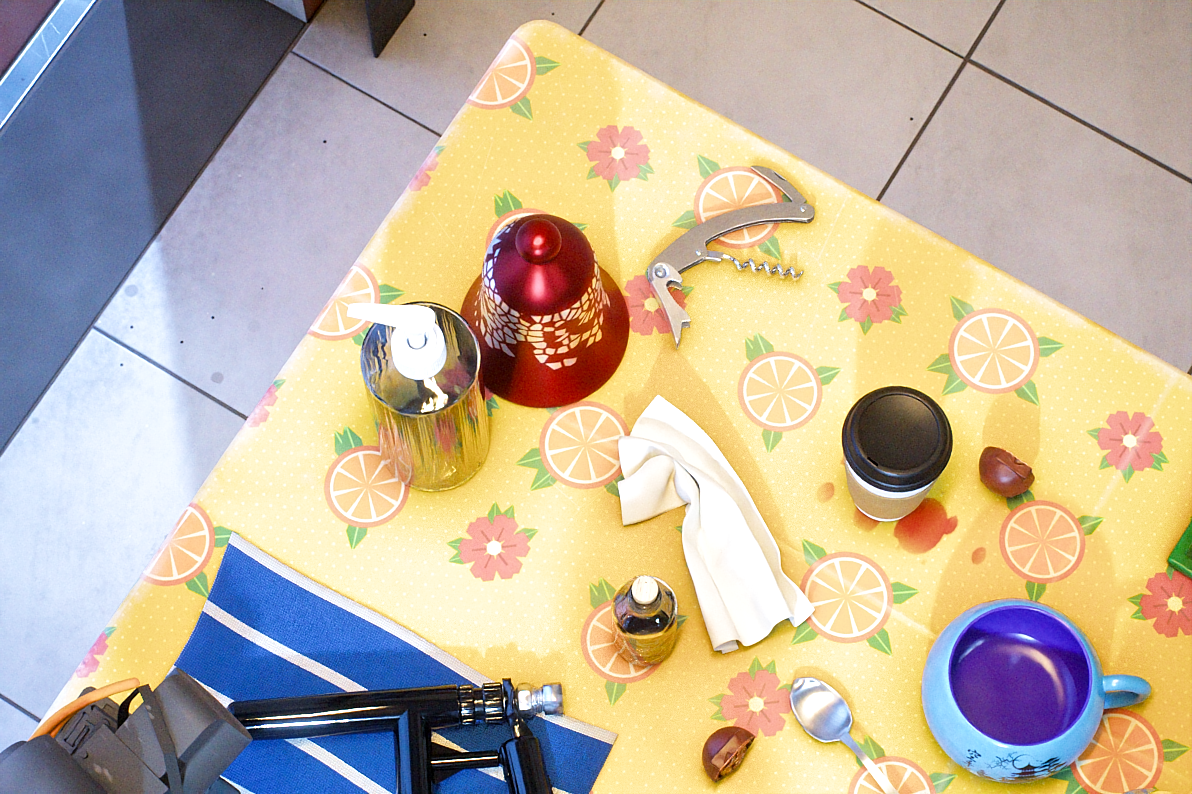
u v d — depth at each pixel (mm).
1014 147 2775
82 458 2668
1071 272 2731
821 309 1909
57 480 2661
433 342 1717
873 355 1898
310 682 1822
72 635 2610
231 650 1829
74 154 2773
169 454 2669
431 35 2816
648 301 1911
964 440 1878
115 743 1552
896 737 1811
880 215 1932
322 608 1838
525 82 1965
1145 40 2814
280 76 2801
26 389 2691
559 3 2828
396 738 1787
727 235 1927
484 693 1795
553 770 1803
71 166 2769
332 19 2822
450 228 1929
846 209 1933
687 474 1842
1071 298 2722
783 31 2818
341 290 1914
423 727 1788
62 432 2677
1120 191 2760
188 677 1601
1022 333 1903
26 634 2611
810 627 1835
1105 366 1895
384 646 1829
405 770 1776
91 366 2699
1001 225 2748
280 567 1847
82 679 1823
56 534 2643
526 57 1972
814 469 1871
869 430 1767
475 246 1924
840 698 1813
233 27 2820
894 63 2806
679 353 1898
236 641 1831
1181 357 2702
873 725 1814
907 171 2767
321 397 1888
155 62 2807
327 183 2762
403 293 1913
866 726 1813
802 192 1938
